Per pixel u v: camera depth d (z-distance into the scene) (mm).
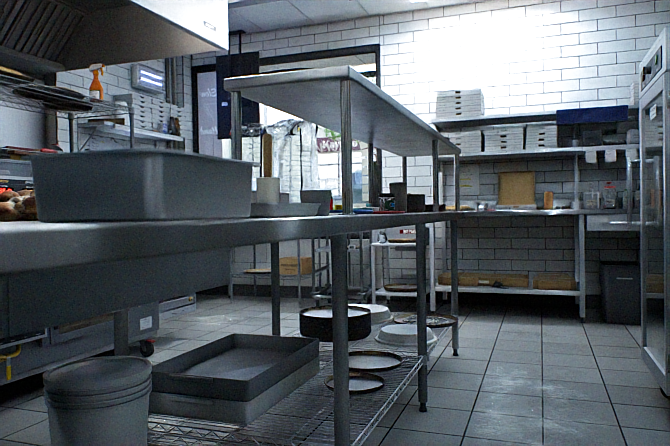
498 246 5392
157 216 793
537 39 5232
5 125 4529
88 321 3218
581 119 4699
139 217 792
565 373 3116
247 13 5630
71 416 1336
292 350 2315
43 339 2811
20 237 520
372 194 2915
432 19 5557
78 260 585
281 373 1938
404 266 5709
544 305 5257
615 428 2327
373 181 2919
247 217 1036
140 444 1432
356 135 2602
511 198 5016
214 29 3991
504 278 4832
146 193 786
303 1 5336
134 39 4443
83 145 5062
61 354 2943
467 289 4787
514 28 5298
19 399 2829
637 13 4947
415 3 5436
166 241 723
